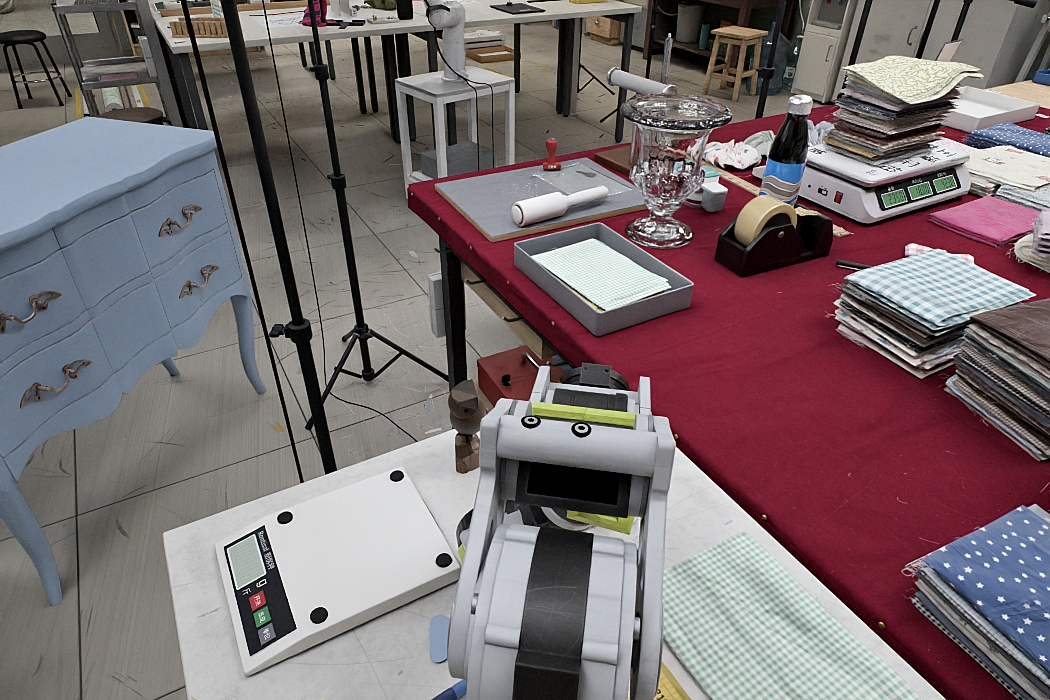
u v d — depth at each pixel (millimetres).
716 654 611
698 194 1422
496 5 3612
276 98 4873
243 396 2099
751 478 792
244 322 1918
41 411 1328
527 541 259
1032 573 617
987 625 589
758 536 726
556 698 227
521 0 3839
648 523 268
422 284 2685
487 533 274
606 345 1014
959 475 800
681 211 1425
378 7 3525
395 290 2643
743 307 1109
